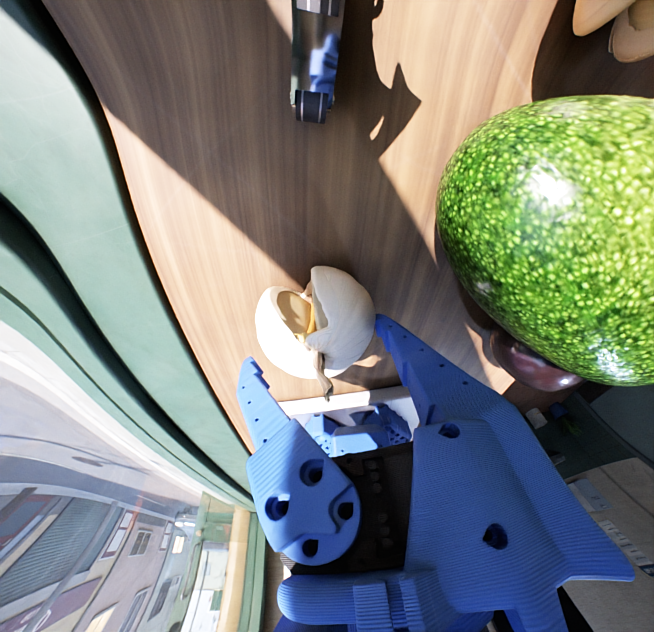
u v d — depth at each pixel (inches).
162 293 4.32
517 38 2.07
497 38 2.06
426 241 3.96
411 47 2.12
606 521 68.21
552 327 2.07
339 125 2.73
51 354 4.43
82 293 3.90
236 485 14.16
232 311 4.60
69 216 2.92
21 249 2.89
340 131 2.78
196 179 2.97
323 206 3.45
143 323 4.61
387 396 6.60
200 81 2.17
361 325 3.44
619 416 80.03
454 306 5.04
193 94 2.25
